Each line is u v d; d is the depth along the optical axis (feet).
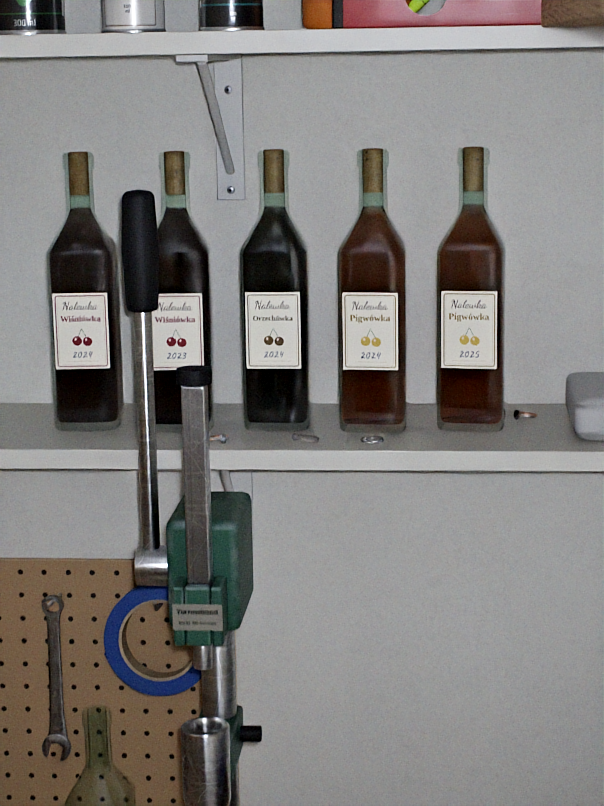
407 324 5.023
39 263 5.461
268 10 5.228
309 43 4.403
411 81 5.235
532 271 5.325
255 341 5.014
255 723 5.729
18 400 5.564
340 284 5.388
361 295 4.938
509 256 5.322
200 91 5.299
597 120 5.210
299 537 5.577
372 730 5.697
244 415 5.309
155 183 5.373
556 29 4.340
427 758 5.701
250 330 5.009
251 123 5.306
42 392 5.551
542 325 5.358
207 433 4.338
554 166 5.251
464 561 5.544
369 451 4.822
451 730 5.672
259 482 5.550
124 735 5.725
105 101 5.332
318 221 5.352
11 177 5.410
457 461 4.805
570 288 5.326
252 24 4.731
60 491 5.617
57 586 5.633
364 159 4.938
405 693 5.659
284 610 5.635
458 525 5.520
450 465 4.809
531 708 5.630
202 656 4.446
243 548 4.546
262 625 5.653
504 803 5.710
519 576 5.538
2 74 5.343
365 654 5.642
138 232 4.401
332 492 5.535
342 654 5.650
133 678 5.487
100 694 5.701
